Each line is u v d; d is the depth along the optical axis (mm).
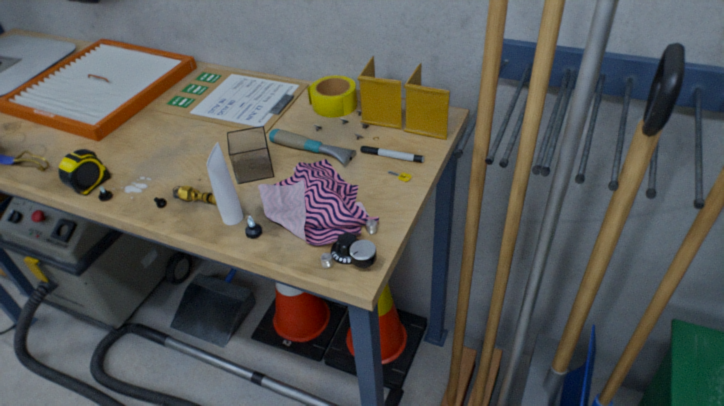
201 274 2004
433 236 1558
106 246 1696
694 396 1094
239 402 1698
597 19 697
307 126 1210
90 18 1540
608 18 691
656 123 707
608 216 895
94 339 1906
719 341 1180
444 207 1377
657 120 703
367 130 1184
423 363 1757
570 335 1129
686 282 1295
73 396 1750
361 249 868
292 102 1280
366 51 1232
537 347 1394
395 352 1725
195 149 1173
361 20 1184
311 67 1329
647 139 773
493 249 1492
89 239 1652
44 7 1590
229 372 1751
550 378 1261
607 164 1171
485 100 843
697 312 1343
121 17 1486
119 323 1843
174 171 1121
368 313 907
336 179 1066
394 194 1026
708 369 1135
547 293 1521
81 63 1458
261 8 1272
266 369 1777
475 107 1212
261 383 1695
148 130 1238
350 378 1734
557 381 1252
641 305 1404
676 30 941
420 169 1075
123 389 1717
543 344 1399
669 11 926
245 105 1282
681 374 1130
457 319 1265
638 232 1256
